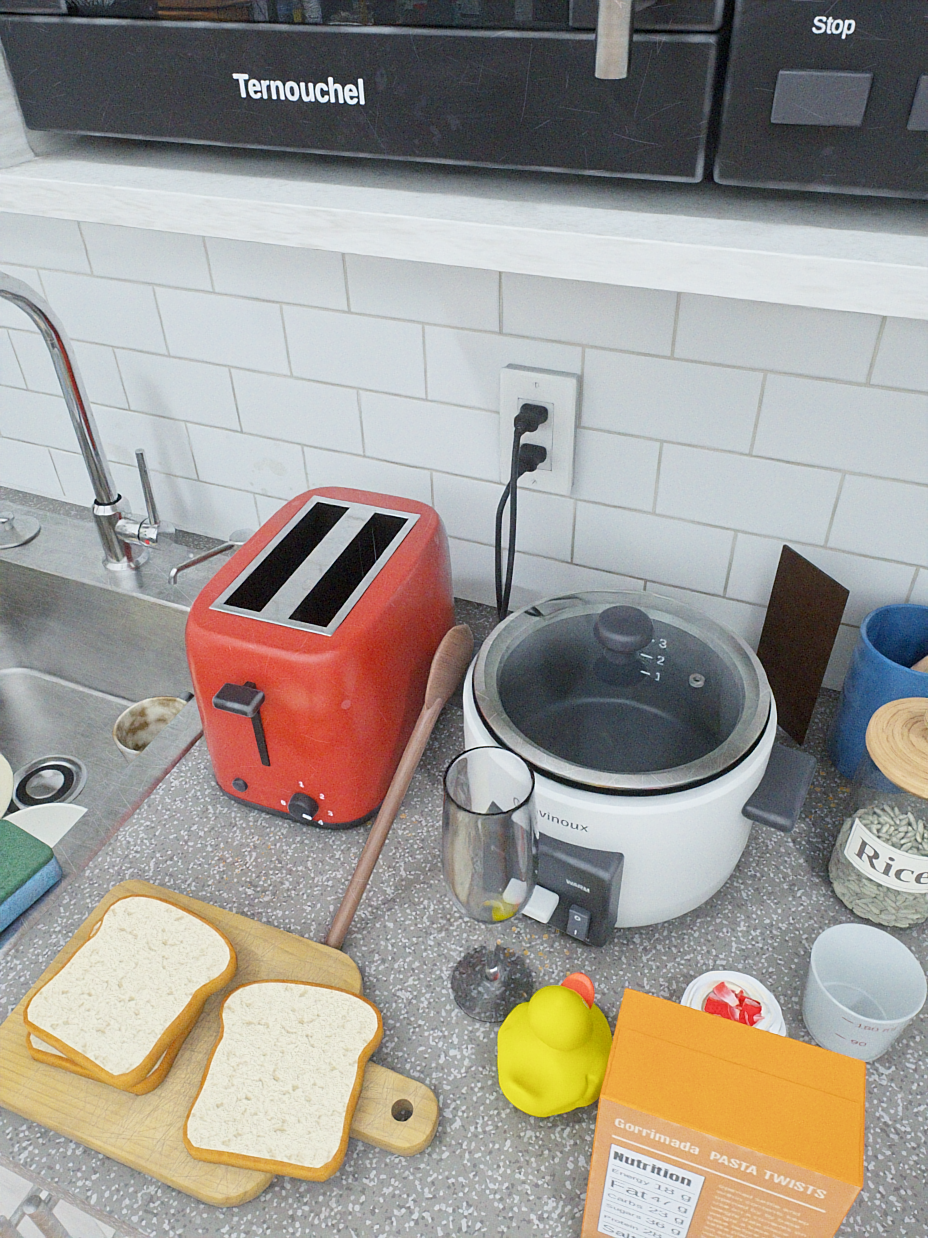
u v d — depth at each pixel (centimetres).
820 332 70.4
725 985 60.3
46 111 44.6
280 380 94.1
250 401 97.4
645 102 34.0
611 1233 50.4
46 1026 60.4
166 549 103.7
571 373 80.4
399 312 84.0
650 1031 43.8
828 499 78.0
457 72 36.0
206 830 77.7
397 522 80.6
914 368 69.2
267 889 73.0
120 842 77.0
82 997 61.9
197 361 97.1
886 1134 57.9
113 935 65.5
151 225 43.3
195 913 66.7
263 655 67.4
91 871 74.8
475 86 36.0
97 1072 58.3
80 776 105.4
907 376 69.8
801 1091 41.5
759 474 79.1
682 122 33.9
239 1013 62.1
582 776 59.5
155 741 85.5
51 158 47.4
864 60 30.7
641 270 35.4
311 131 39.8
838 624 74.3
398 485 95.9
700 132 33.9
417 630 76.6
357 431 94.0
